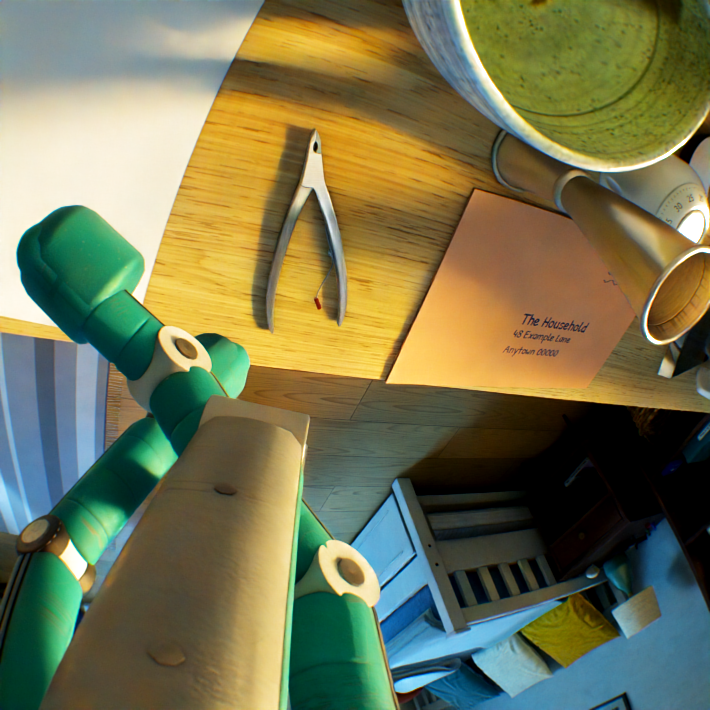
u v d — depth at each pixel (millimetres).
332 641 67
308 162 210
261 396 1466
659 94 157
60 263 84
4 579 1900
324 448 1708
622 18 155
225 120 190
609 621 1904
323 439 1674
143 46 154
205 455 51
